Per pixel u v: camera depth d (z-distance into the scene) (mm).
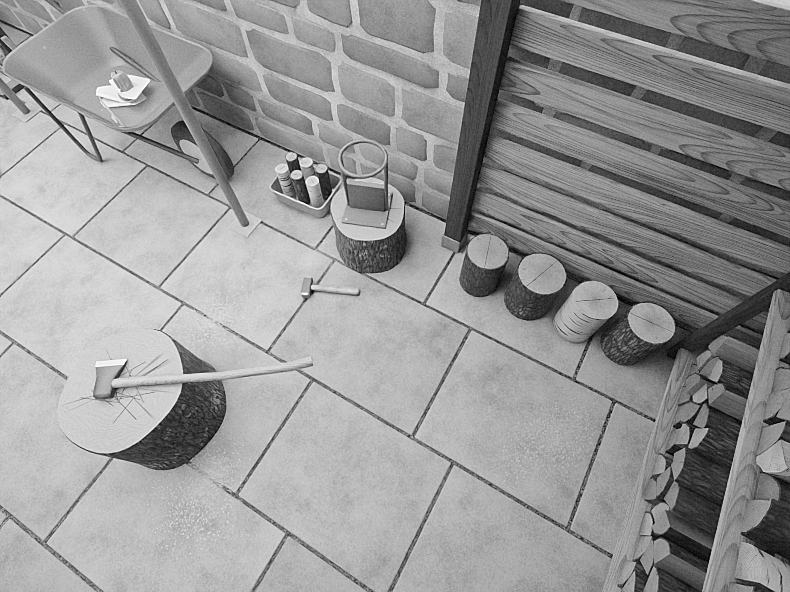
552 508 1652
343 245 1988
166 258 2175
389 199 1961
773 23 940
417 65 1570
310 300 2054
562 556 1585
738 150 1175
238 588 1569
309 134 2240
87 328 2022
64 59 2174
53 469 1760
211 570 1595
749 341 1707
